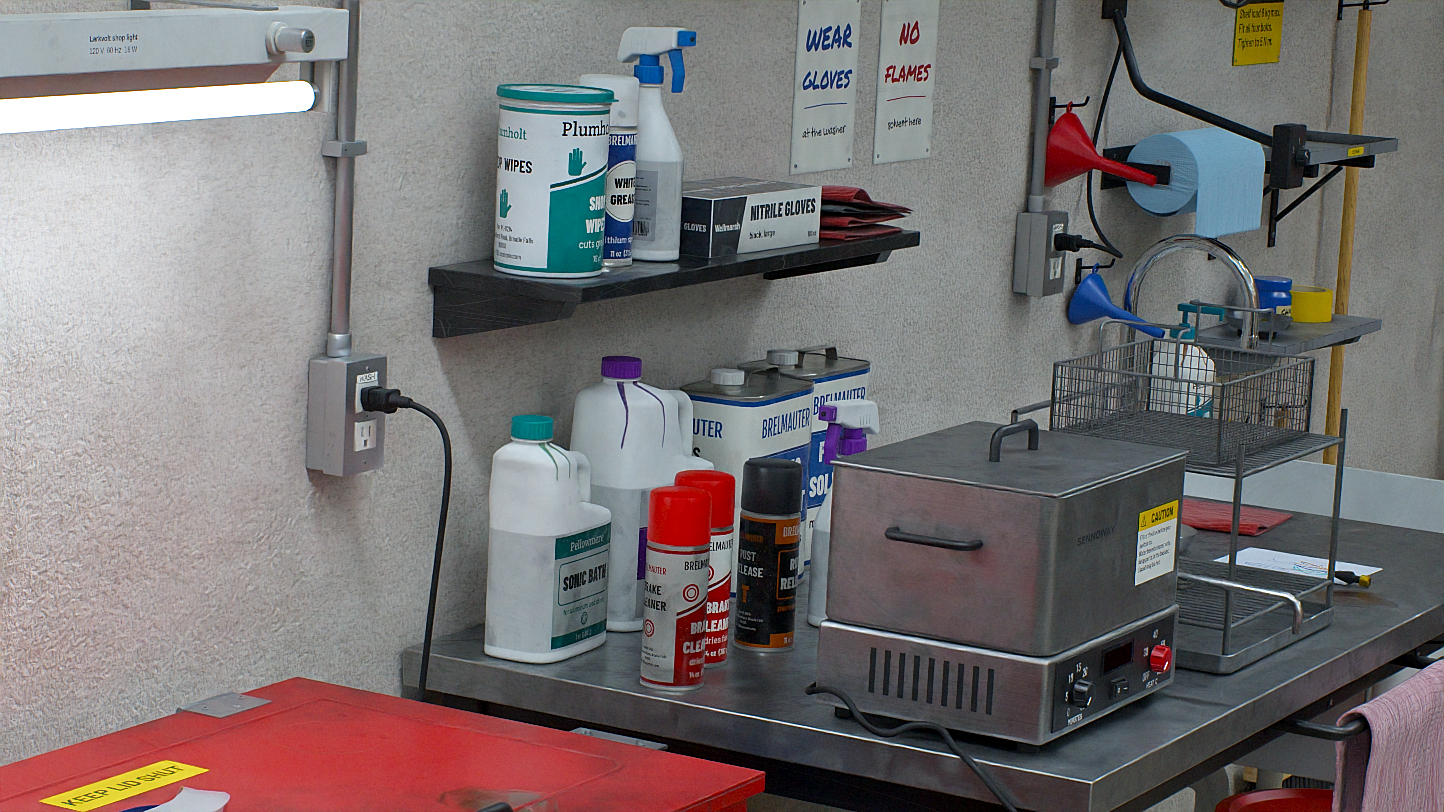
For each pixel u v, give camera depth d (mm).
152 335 3247
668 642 3529
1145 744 3420
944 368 4724
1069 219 5020
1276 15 5618
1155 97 5033
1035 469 3429
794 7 4234
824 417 3799
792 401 3992
